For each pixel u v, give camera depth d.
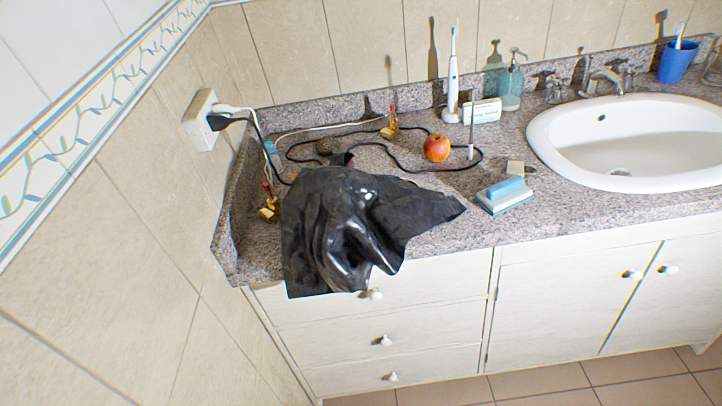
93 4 0.510
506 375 1.356
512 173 0.875
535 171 0.890
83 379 0.399
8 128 0.361
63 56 0.443
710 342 1.261
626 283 0.974
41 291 0.368
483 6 1.006
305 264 0.772
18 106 0.375
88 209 0.444
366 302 0.926
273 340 1.010
